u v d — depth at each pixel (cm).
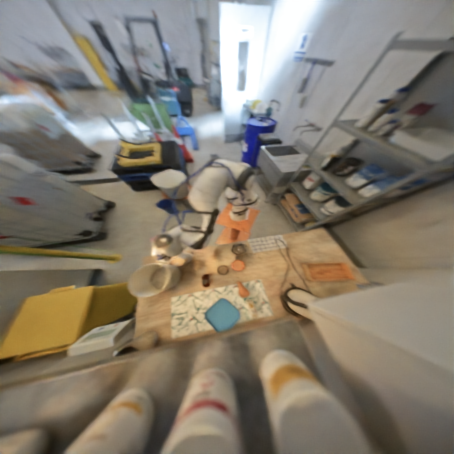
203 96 662.4
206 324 66.8
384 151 76.6
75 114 477.9
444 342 16.0
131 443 20.1
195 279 79.3
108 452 18.2
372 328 21.0
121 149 219.7
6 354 73.7
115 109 518.6
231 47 206.5
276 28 182.6
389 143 77.6
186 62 675.0
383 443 22.8
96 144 346.6
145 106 337.8
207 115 495.5
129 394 26.3
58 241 166.2
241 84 312.6
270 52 205.2
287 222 206.8
